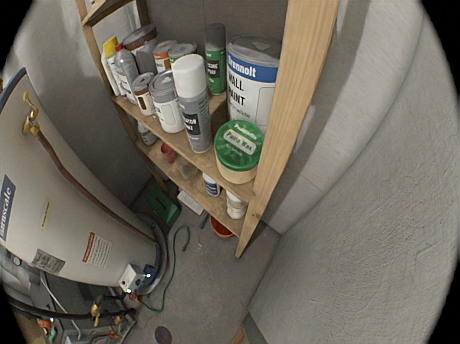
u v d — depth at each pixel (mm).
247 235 530
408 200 120
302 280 452
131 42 420
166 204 1261
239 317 981
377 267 153
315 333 222
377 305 109
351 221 317
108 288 957
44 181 220
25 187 132
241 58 272
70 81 449
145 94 422
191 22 466
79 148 676
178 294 1053
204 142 384
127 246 711
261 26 357
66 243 309
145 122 469
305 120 484
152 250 1016
